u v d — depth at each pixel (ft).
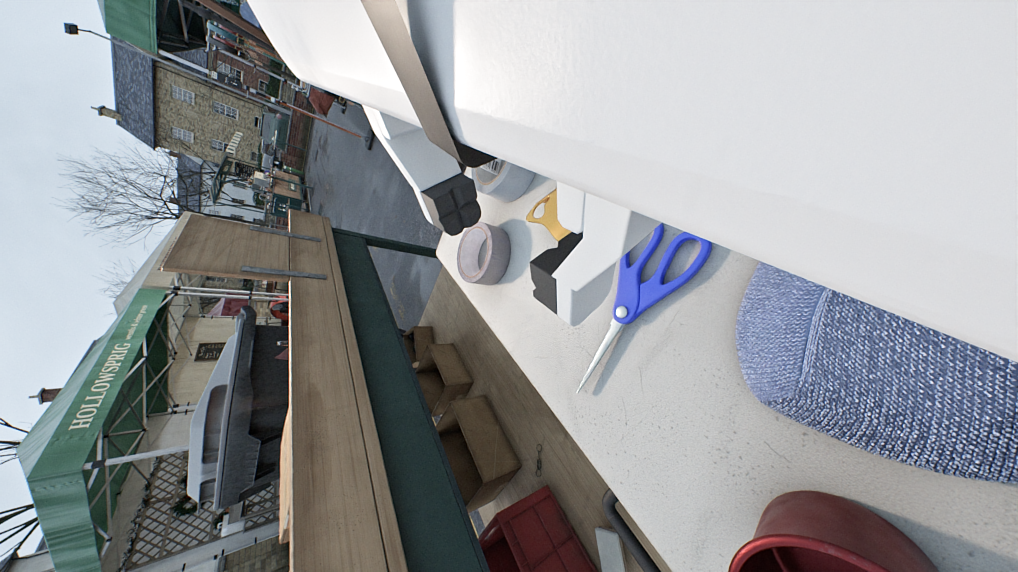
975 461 0.444
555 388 1.149
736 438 0.718
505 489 3.553
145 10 8.756
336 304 2.688
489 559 3.057
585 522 2.721
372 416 1.945
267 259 2.770
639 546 0.930
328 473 1.564
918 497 0.521
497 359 3.906
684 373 0.817
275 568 17.636
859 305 0.532
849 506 0.545
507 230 1.471
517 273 1.383
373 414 2.079
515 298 1.376
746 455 0.701
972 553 0.478
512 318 1.378
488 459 3.244
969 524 0.483
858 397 0.525
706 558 0.739
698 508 0.762
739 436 0.714
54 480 8.607
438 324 5.230
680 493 0.796
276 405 4.687
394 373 2.472
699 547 0.752
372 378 2.329
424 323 5.656
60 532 9.592
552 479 3.048
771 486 0.663
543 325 1.228
